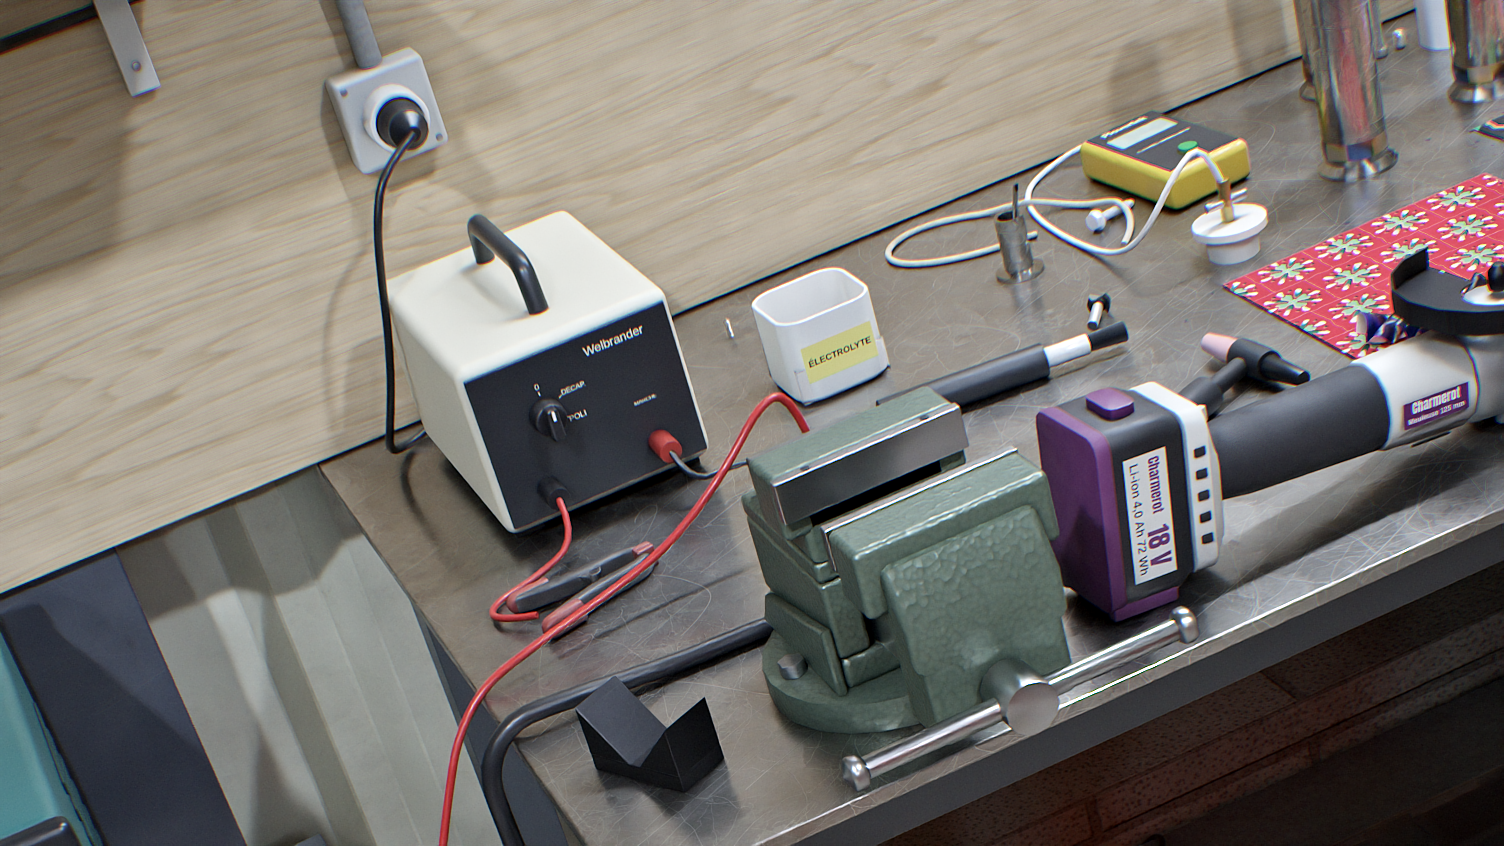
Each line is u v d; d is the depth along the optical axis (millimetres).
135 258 2166
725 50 2261
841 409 2117
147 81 2095
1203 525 1738
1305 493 1824
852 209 2365
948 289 2247
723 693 1813
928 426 1653
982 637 1568
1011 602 1563
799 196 2342
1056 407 1731
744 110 2290
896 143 2352
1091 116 2406
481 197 2243
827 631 1702
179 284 2187
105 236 2150
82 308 2168
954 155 2376
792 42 2278
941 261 2288
